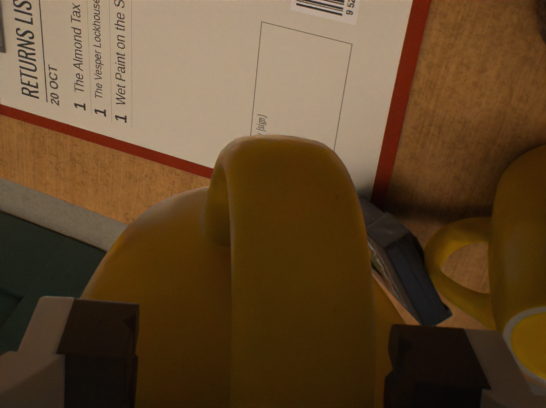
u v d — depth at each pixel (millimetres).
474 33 498
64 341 127
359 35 521
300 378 108
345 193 119
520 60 497
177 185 653
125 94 618
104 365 125
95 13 589
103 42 600
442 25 503
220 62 571
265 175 121
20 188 2185
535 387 1881
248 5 539
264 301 109
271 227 114
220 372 145
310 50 540
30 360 122
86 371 125
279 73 558
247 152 128
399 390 137
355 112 552
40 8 605
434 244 552
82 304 136
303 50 542
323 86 550
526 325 455
